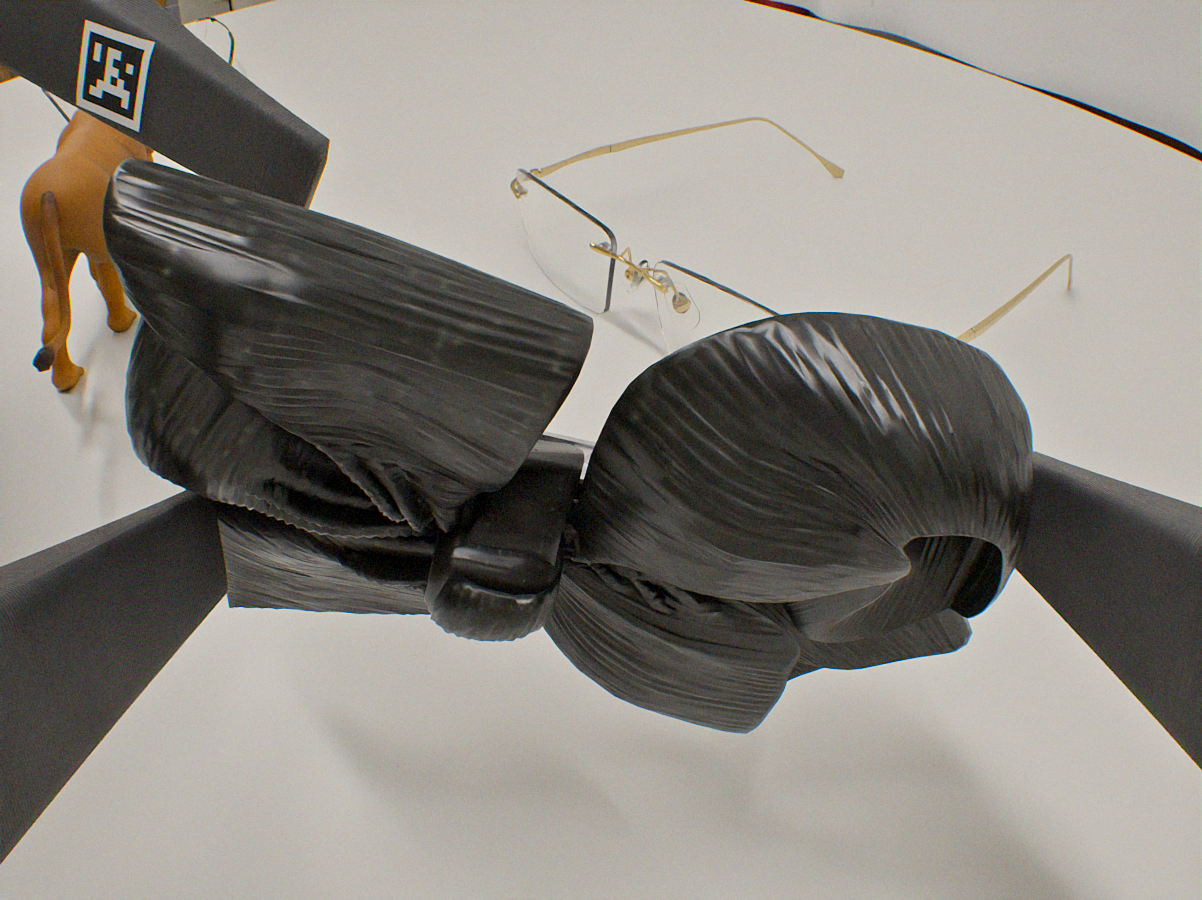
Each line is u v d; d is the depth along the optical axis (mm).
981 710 145
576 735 144
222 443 76
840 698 148
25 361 238
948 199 316
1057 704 144
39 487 192
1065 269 274
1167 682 64
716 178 324
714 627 101
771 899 120
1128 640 71
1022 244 288
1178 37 386
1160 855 118
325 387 66
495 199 310
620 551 87
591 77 435
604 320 244
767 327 70
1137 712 141
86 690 69
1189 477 191
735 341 70
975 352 73
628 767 139
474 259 274
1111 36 415
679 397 72
